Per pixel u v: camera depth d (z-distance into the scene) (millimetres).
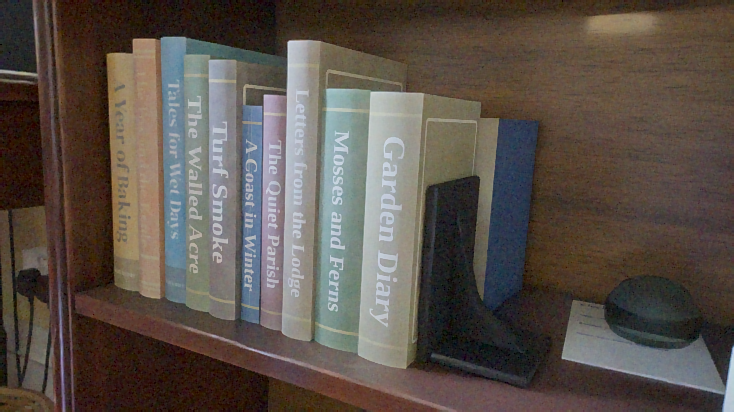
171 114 457
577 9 526
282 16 690
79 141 485
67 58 467
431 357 387
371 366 379
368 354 388
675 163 503
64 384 506
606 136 528
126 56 473
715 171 489
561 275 565
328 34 662
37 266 1036
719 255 496
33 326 1121
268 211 422
